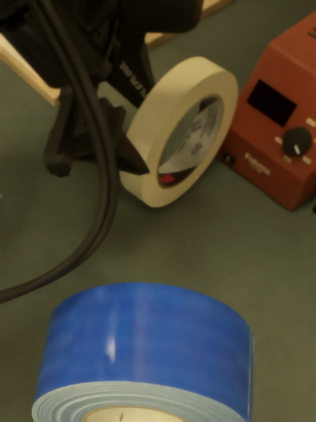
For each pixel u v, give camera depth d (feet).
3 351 1.692
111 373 1.181
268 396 1.633
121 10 1.227
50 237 1.849
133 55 1.553
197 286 1.775
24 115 2.053
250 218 1.874
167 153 1.982
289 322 1.725
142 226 1.863
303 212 1.882
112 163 1.191
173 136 2.011
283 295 1.761
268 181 1.862
